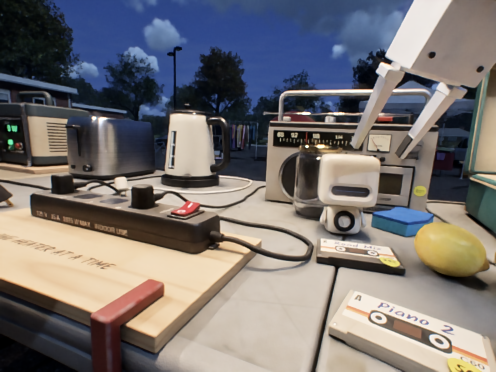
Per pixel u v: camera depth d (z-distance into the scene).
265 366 0.175
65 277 0.243
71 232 0.351
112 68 36.065
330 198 0.398
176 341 0.193
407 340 0.190
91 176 0.805
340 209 0.424
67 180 0.409
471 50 0.268
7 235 0.332
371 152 0.551
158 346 0.181
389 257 0.328
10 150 0.960
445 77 0.283
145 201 0.345
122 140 0.849
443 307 0.249
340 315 0.214
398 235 0.442
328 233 0.437
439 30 0.254
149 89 35.822
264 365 0.176
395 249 0.382
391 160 0.541
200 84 38.543
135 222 0.328
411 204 0.541
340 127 0.562
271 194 0.638
